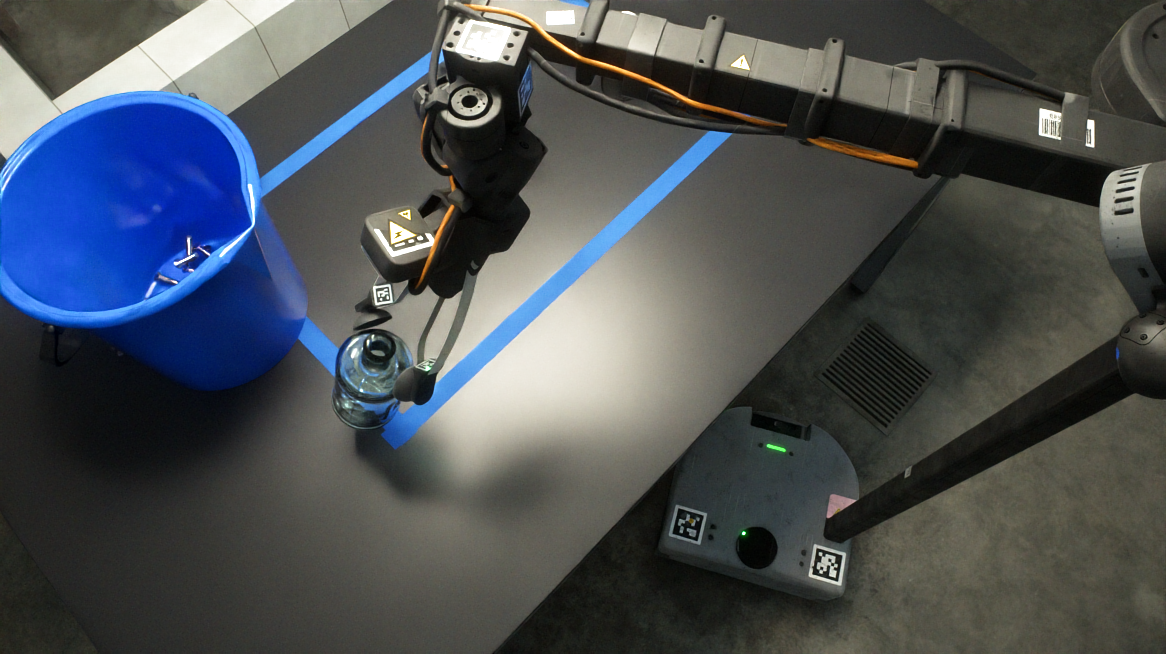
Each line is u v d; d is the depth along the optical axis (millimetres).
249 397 970
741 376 986
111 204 915
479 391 975
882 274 1864
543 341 1003
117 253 954
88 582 878
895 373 1760
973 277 1863
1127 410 1730
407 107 1152
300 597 875
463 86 548
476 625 865
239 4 1239
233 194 960
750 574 1461
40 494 918
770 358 996
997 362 1775
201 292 774
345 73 1178
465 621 866
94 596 872
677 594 1567
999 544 1610
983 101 525
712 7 1237
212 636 857
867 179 1108
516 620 867
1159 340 409
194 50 1200
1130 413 1728
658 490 1652
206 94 1239
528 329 1010
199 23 1223
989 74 523
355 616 867
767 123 566
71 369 982
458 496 922
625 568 1587
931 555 1601
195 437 948
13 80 1176
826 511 1476
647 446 949
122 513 910
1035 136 513
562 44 564
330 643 856
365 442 948
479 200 620
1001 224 1924
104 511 911
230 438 948
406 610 870
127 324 760
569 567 891
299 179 1100
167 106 829
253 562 890
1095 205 541
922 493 1080
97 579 880
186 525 905
